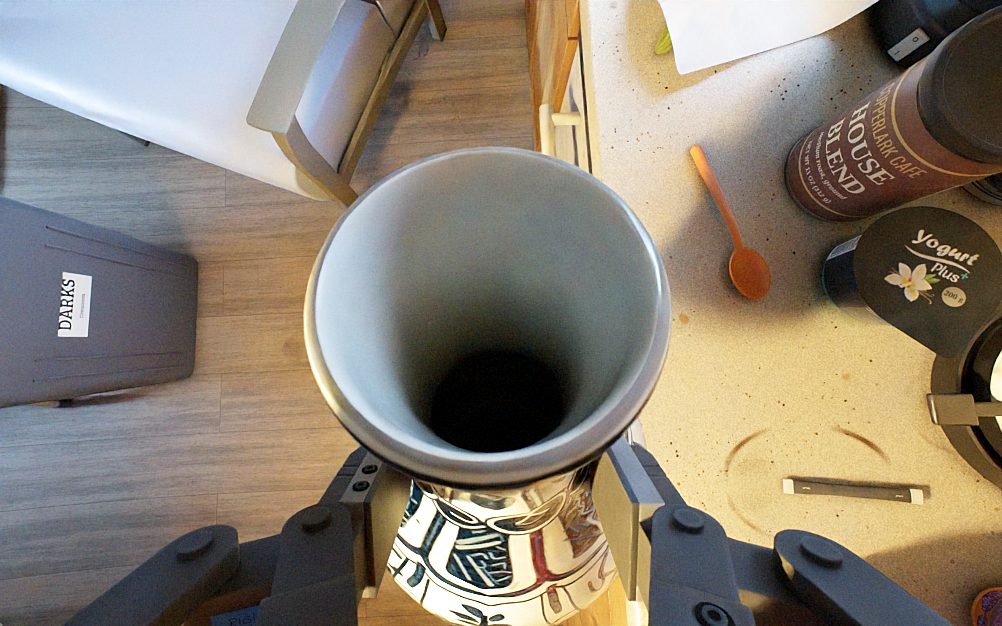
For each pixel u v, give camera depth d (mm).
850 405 401
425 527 131
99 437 1332
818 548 70
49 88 996
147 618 62
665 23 448
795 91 436
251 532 1287
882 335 407
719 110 436
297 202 1396
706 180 418
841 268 376
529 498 98
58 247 943
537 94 1127
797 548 72
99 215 1411
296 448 1310
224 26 996
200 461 1314
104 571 1289
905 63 424
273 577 67
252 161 965
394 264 56
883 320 362
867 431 398
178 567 70
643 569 83
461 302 75
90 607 64
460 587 141
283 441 1313
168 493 1307
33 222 902
